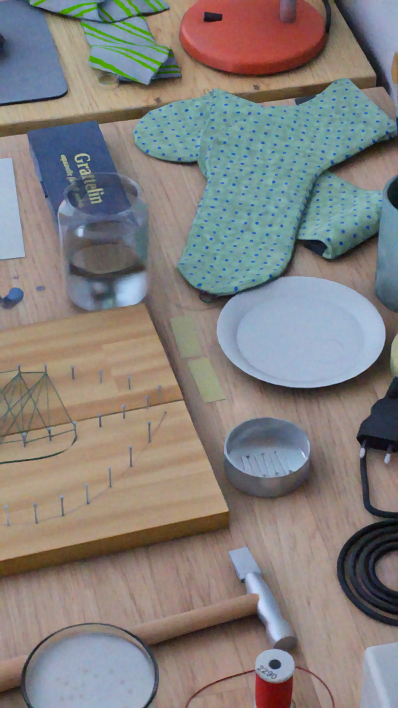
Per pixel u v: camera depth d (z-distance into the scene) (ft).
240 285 4.495
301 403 4.235
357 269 4.637
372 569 3.804
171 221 4.801
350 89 5.180
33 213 4.830
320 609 3.737
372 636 3.680
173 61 5.422
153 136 5.084
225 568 3.826
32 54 5.448
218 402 4.238
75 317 4.395
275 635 3.620
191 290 4.570
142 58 5.321
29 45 5.489
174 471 3.975
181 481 3.951
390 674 3.260
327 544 3.881
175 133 5.096
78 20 5.632
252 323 4.444
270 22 5.469
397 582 3.795
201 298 4.544
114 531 3.833
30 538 3.817
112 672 3.101
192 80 5.355
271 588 3.782
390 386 4.243
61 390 4.186
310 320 4.454
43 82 5.323
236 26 5.451
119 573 3.815
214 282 4.542
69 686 3.077
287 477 3.955
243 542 3.885
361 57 5.457
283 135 5.032
